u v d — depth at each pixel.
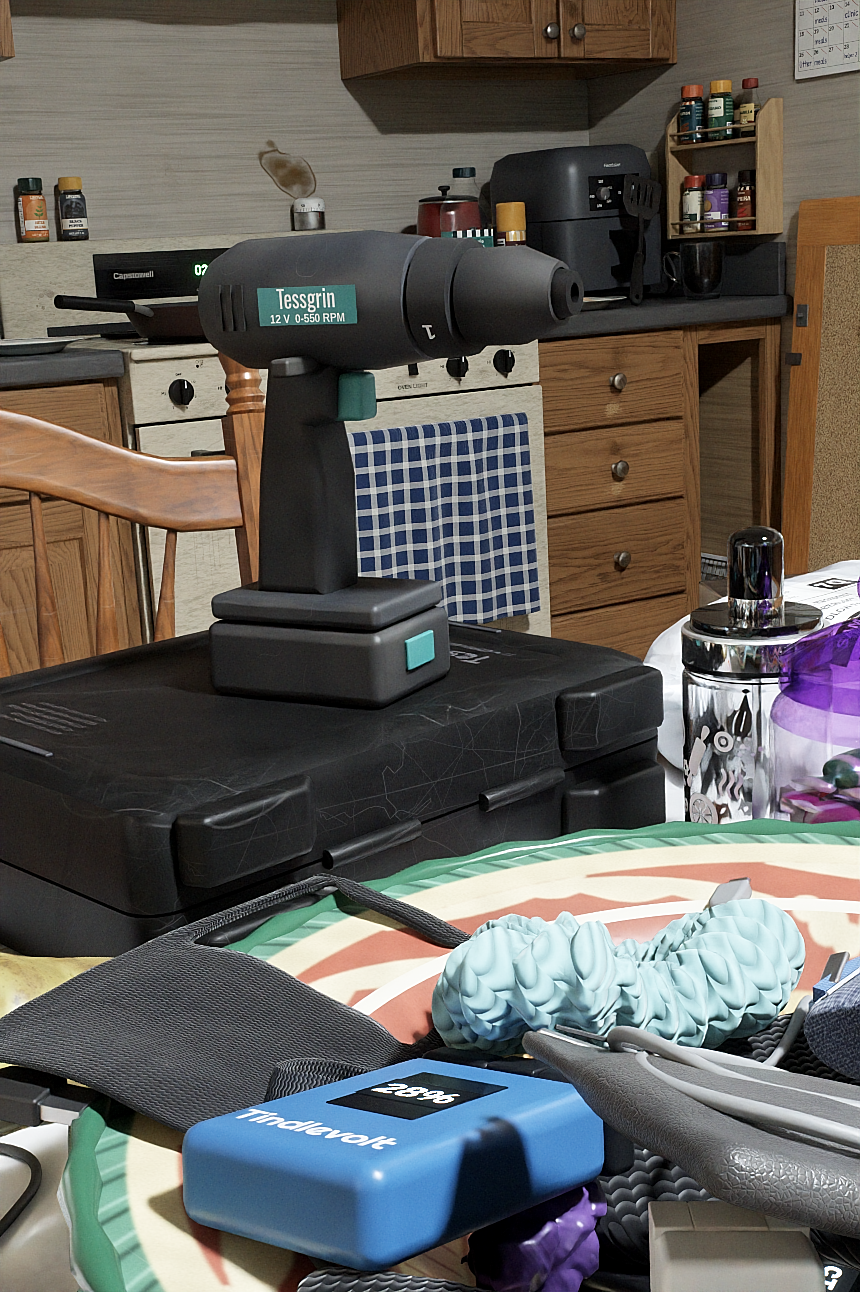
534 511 3.000
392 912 0.562
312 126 3.366
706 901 0.583
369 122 3.429
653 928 0.575
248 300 0.743
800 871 0.596
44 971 0.587
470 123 3.552
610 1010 0.448
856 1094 0.321
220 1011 0.493
